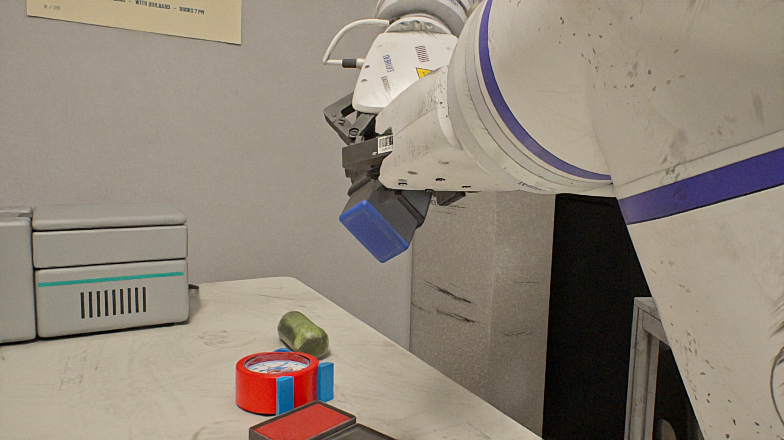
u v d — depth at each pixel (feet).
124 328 3.773
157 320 3.760
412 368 3.243
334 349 3.492
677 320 0.622
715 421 0.614
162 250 3.718
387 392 2.941
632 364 4.356
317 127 5.701
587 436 6.322
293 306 4.306
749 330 0.547
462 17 2.060
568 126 0.732
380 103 1.897
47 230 3.459
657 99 0.569
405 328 6.419
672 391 5.241
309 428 2.473
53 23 4.666
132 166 5.034
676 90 0.554
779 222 0.516
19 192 4.706
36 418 2.624
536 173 0.864
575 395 6.368
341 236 5.953
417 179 1.197
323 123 5.722
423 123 1.059
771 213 0.518
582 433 6.381
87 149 4.873
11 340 3.430
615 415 5.920
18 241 3.378
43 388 2.915
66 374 3.078
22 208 3.837
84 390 2.899
